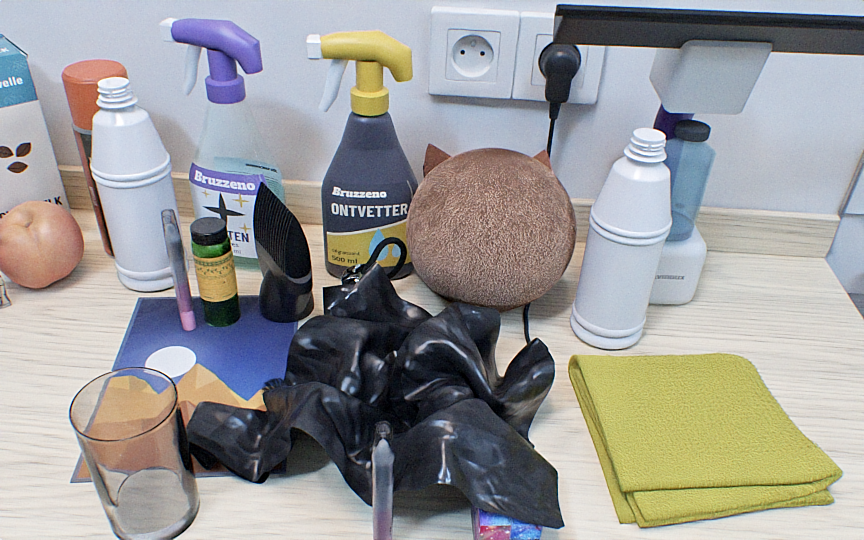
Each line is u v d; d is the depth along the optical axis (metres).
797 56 0.714
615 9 0.535
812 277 0.797
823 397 0.647
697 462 0.553
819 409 0.635
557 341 0.693
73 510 0.522
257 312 0.707
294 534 0.514
